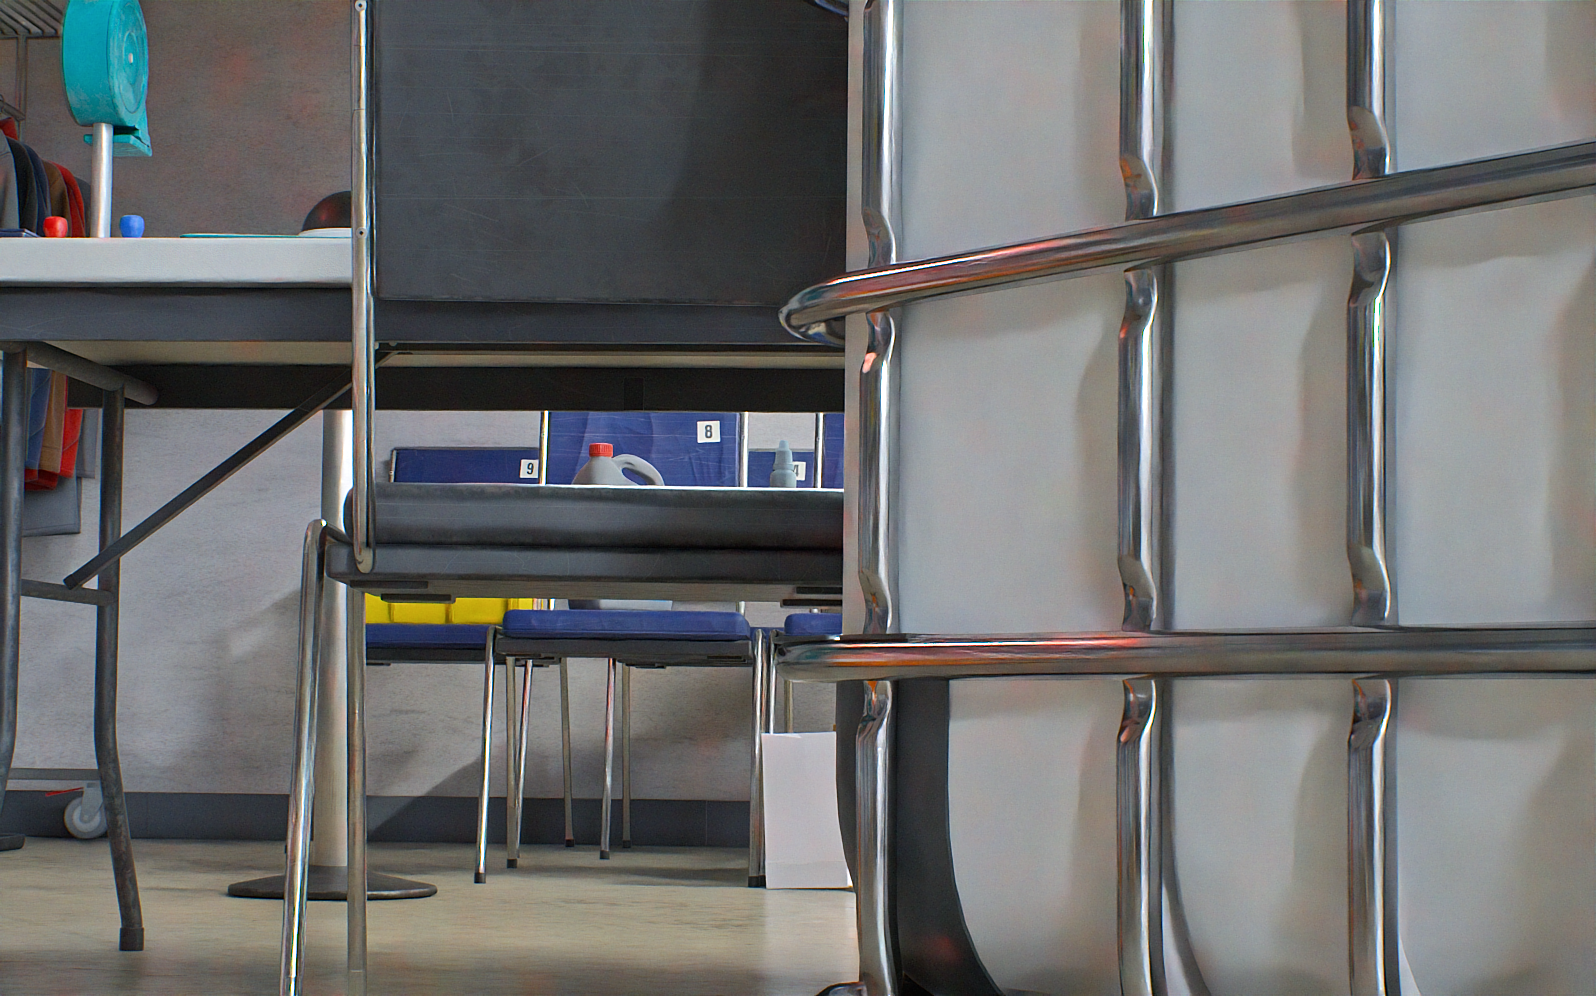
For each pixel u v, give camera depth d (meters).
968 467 1.714
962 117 1.734
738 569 2.340
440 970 3.397
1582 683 1.369
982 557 1.701
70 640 6.771
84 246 2.972
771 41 2.245
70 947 3.656
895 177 1.763
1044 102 1.677
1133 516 1.571
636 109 2.251
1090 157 1.644
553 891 4.918
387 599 2.616
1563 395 1.376
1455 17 1.439
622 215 2.266
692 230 2.270
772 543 2.347
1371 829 1.430
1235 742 1.534
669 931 4.049
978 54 1.725
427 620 6.187
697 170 2.261
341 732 4.752
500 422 6.741
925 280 1.698
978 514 1.705
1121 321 1.617
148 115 6.839
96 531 6.784
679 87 2.249
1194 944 1.569
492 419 6.742
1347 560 1.478
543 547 2.338
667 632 5.197
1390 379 1.446
